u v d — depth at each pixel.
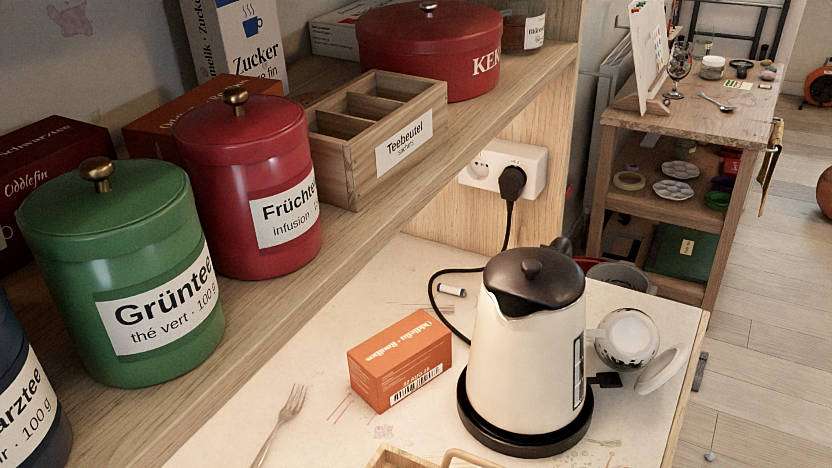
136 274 0.327
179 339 0.360
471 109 0.691
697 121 1.981
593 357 0.929
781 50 2.475
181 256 0.345
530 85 0.745
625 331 0.817
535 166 0.948
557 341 0.717
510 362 0.733
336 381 0.905
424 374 0.882
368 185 0.523
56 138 0.490
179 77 0.686
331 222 0.509
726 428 1.911
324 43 0.848
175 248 0.339
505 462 0.785
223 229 0.425
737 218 2.002
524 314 0.866
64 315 0.344
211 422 0.851
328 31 0.835
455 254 1.155
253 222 0.420
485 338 0.752
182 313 0.355
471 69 0.695
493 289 0.725
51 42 0.555
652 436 0.810
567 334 0.720
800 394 2.011
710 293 2.179
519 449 0.778
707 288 2.174
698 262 2.319
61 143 0.482
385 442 0.815
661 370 0.832
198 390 0.364
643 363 0.831
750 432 1.896
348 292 1.073
